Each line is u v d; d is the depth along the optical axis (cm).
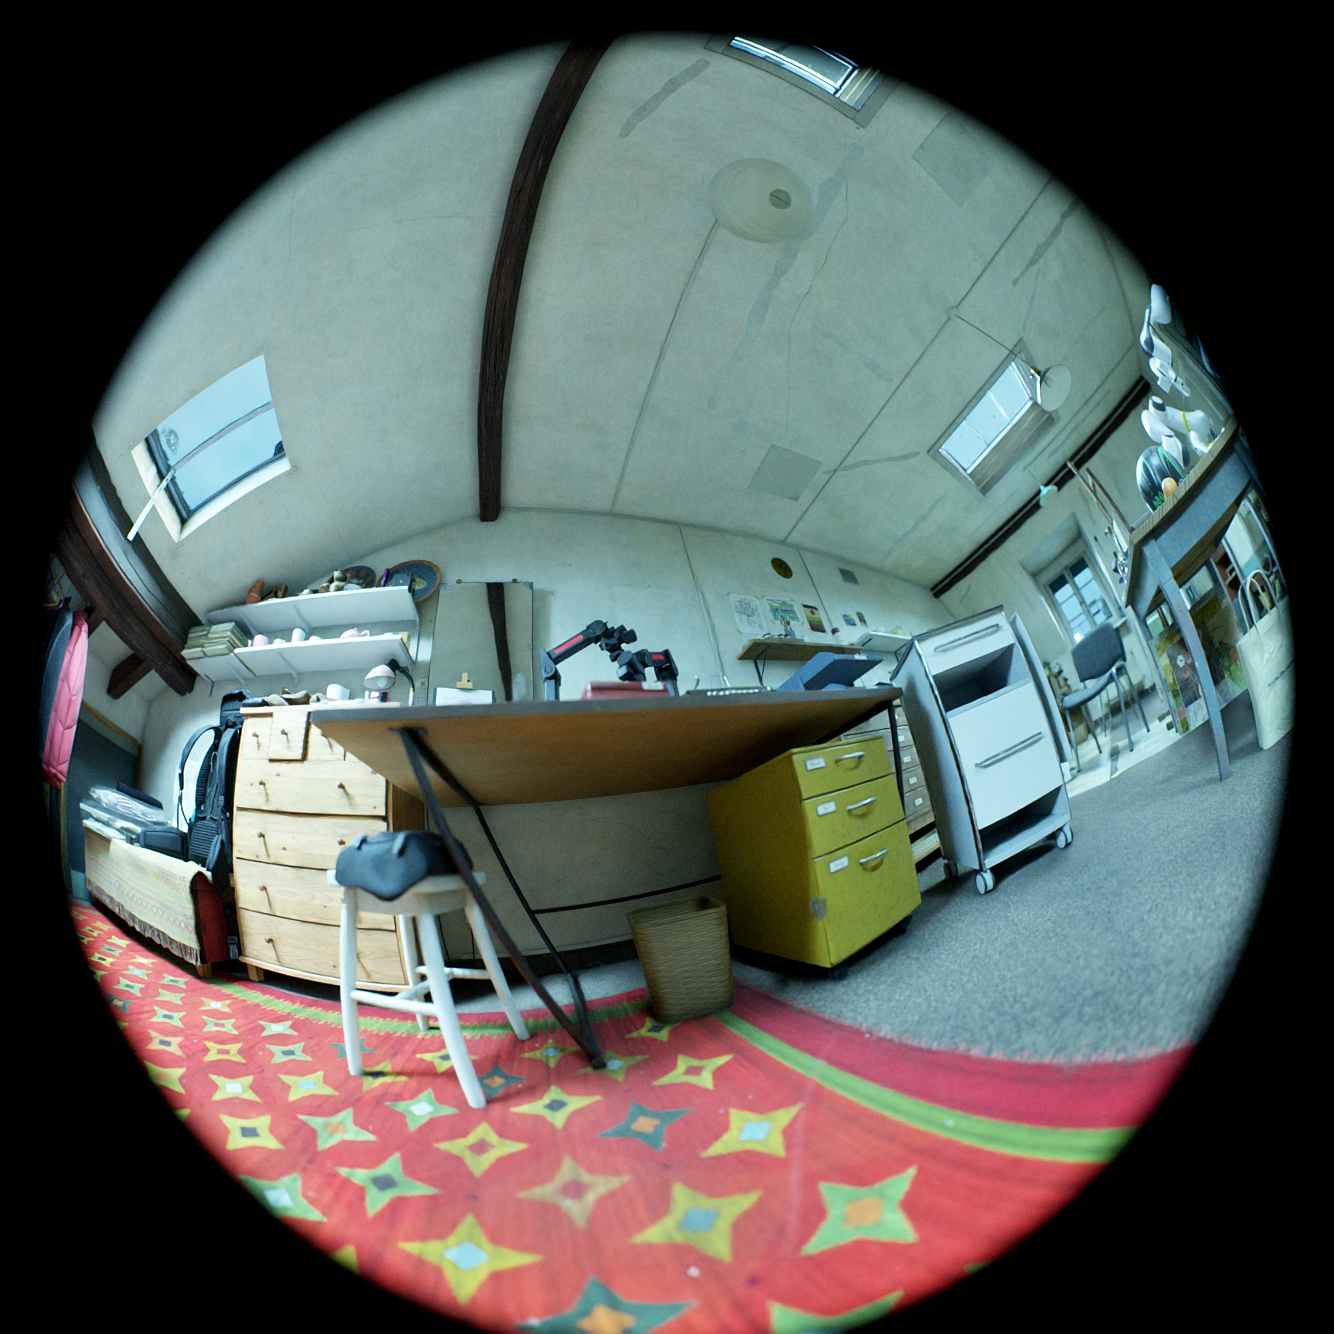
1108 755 113.6
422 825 123.0
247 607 100.5
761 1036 55.1
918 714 119.9
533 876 135.6
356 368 77.2
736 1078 42.2
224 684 100.2
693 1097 38.6
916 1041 34.3
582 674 180.7
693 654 208.5
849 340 129.7
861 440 196.4
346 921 46.5
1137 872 25.4
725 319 123.3
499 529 200.6
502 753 80.7
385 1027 53.9
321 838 78.6
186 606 69.9
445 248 55.3
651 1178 20.2
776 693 85.6
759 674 218.4
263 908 57.6
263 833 67.8
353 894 50.4
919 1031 36.5
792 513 259.6
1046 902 48.3
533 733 72.5
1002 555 294.3
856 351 135.5
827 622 266.1
